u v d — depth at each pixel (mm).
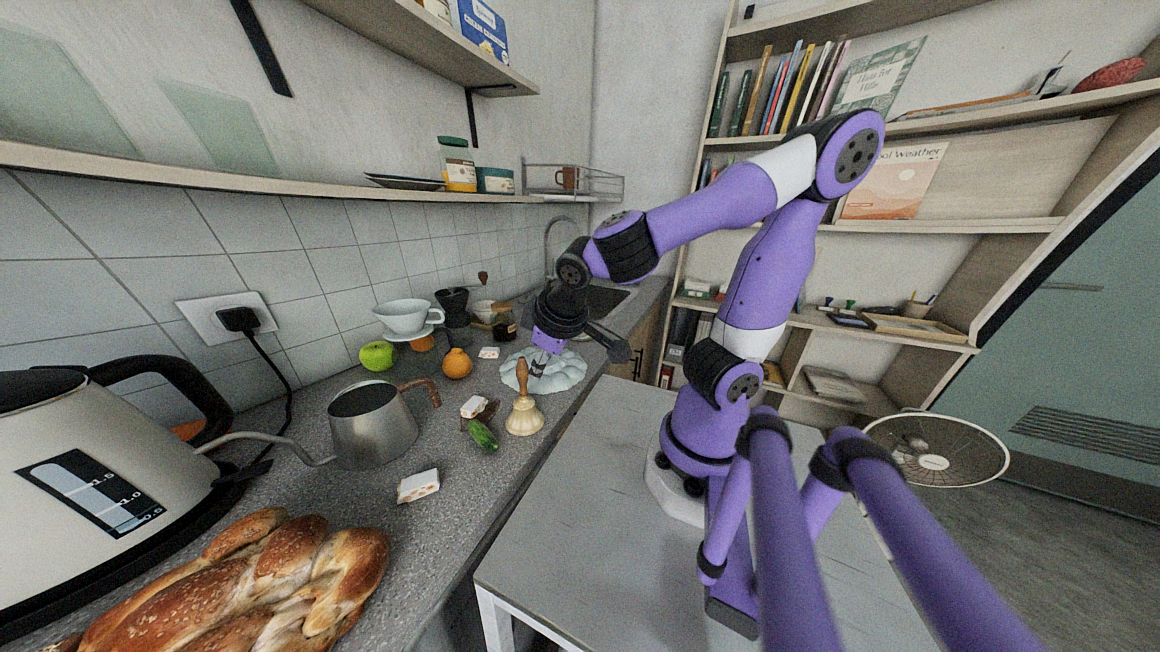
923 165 1139
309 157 625
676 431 395
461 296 807
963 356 1183
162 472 391
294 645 295
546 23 1174
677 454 382
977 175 1105
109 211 469
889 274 1393
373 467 495
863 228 1185
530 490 430
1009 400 1539
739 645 300
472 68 762
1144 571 1386
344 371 747
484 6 779
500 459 520
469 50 674
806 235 279
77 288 464
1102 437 1490
